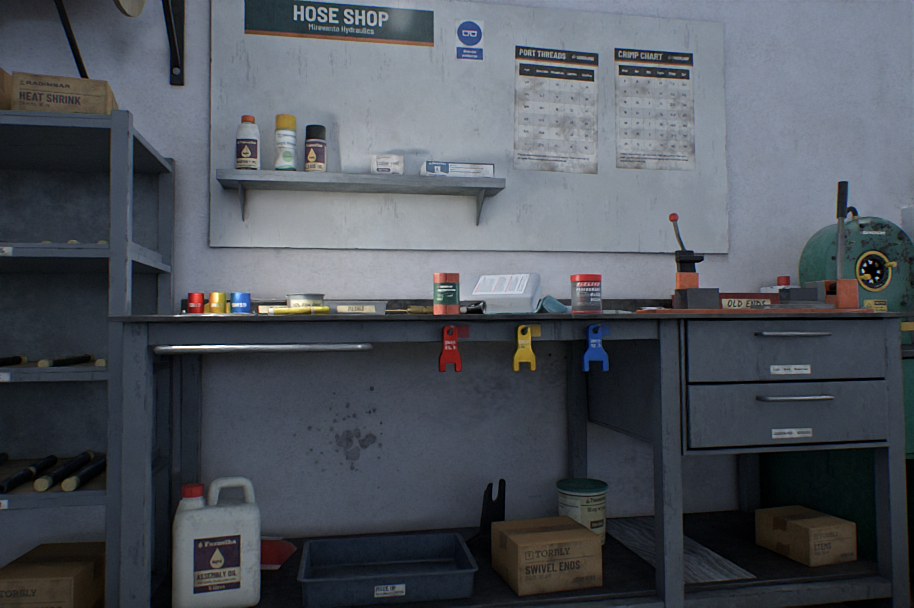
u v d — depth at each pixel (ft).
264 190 6.980
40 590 5.073
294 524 6.952
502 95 7.491
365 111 7.205
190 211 6.889
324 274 7.109
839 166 8.299
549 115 7.581
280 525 6.926
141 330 4.654
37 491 5.160
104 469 5.938
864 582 5.648
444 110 7.363
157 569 6.513
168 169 6.562
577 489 6.447
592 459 7.567
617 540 6.662
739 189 8.037
